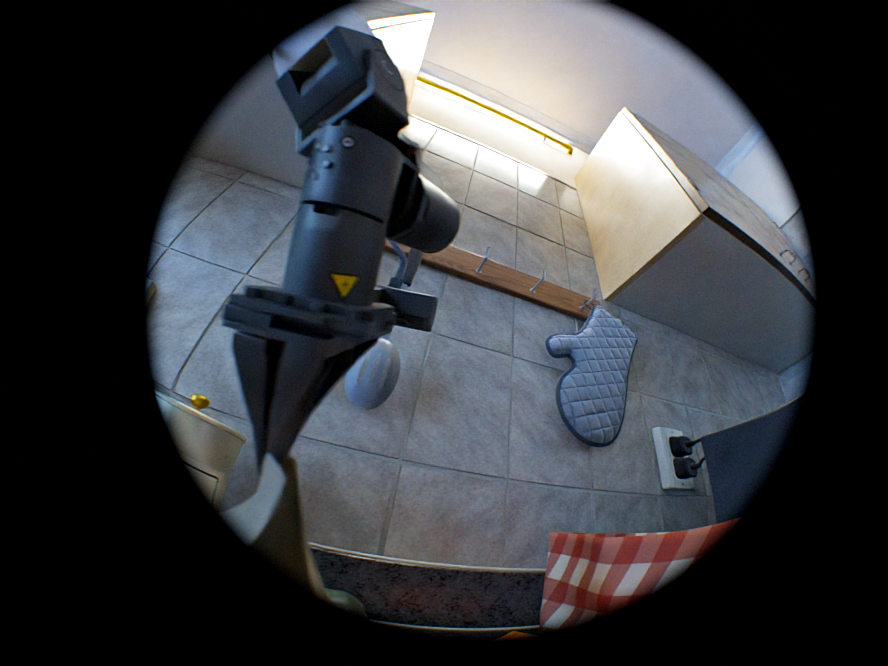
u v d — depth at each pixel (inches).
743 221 23.59
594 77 47.32
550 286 25.59
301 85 7.07
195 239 16.00
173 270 14.36
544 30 42.47
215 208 17.79
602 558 9.21
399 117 7.24
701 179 25.95
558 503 15.70
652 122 51.75
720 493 12.22
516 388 19.08
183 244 15.46
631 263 26.26
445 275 22.55
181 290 14.04
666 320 30.02
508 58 46.63
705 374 28.67
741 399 29.03
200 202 17.51
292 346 5.46
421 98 41.59
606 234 31.60
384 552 11.55
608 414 18.18
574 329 24.69
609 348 21.70
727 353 33.30
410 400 16.03
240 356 5.41
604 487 17.27
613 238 30.13
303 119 7.34
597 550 9.59
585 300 24.66
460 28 43.38
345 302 6.66
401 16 20.92
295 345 5.46
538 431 17.89
